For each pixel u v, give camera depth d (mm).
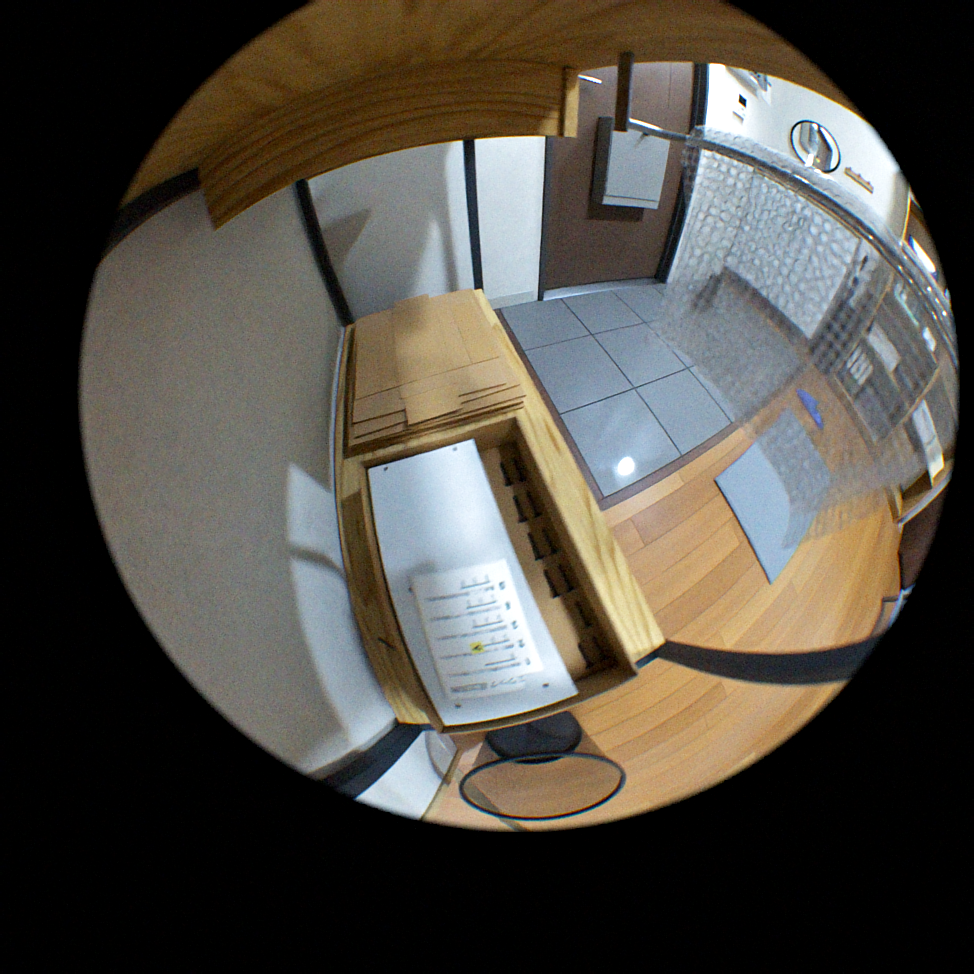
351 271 813
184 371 145
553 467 529
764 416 830
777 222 929
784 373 992
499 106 203
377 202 676
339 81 105
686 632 418
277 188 169
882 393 582
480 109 201
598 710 307
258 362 321
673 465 730
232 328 252
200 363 177
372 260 821
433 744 187
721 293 1438
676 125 718
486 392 590
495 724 172
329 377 632
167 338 113
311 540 332
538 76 176
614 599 364
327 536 387
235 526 176
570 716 283
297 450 393
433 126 202
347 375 678
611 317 1173
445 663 243
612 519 641
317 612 244
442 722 175
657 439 788
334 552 384
